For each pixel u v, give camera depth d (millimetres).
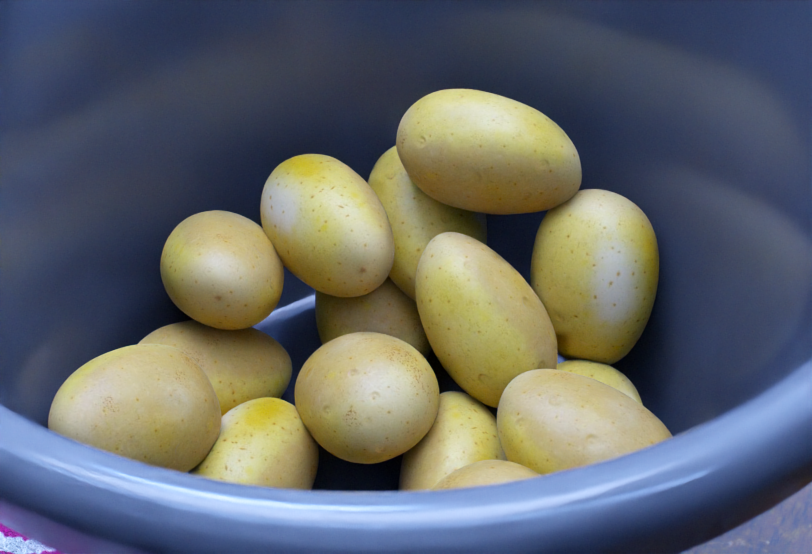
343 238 424
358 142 498
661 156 433
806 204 344
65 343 418
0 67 364
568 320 435
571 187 427
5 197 375
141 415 368
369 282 433
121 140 434
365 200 433
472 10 453
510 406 389
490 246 522
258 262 428
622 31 424
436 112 422
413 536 174
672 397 445
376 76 478
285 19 454
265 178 496
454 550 174
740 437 187
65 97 401
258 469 397
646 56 421
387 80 480
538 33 448
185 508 176
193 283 417
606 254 421
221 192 487
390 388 398
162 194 464
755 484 186
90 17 399
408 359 409
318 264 432
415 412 400
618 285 423
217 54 449
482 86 474
